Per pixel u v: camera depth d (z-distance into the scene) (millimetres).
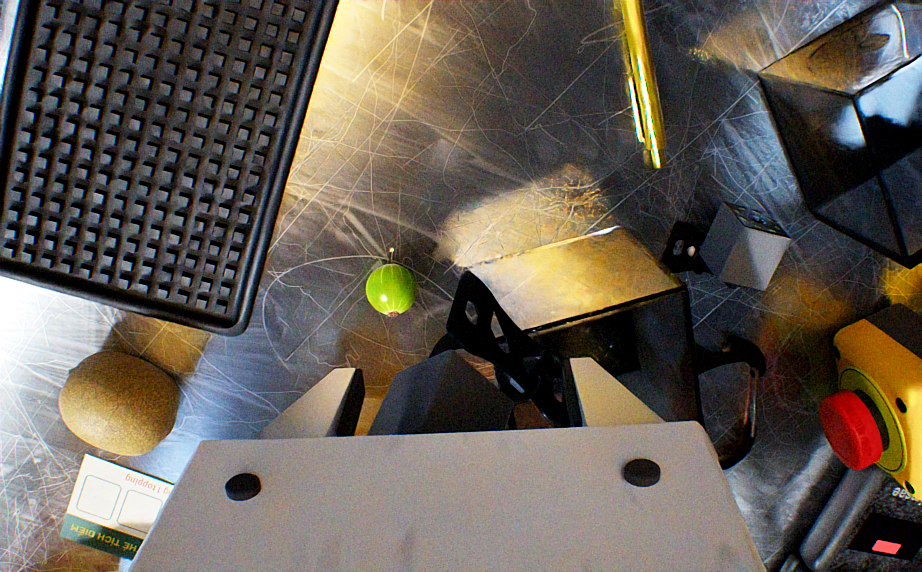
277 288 342
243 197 318
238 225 326
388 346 361
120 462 361
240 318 336
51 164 304
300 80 307
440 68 319
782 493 433
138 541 378
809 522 445
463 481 131
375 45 311
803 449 423
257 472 136
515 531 119
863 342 374
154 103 303
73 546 375
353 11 305
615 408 183
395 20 309
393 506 126
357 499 128
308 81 305
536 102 330
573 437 142
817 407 414
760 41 334
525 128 333
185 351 346
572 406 193
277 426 183
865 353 368
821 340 398
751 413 408
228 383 355
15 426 346
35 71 286
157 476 367
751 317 386
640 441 139
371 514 124
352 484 132
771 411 410
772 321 389
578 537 117
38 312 329
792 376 403
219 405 358
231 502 129
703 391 397
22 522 365
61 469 358
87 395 302
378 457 139
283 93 310
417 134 327
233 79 304
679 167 351
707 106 342
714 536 114
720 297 379
